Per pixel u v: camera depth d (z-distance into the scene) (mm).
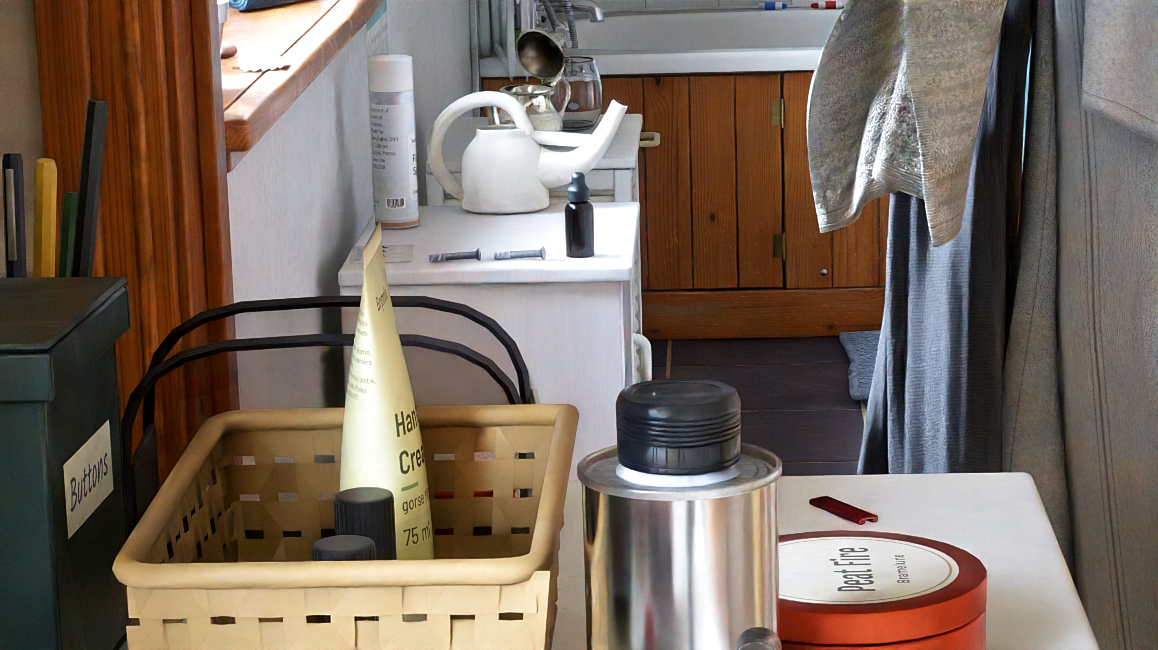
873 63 2190
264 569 886
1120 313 2219
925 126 2003
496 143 3667
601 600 868
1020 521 1169
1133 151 2156
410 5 4480
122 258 1708
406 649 895
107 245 1706
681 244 5707
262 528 1077
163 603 893
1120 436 2244
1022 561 1118
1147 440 2247
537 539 906
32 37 1695
